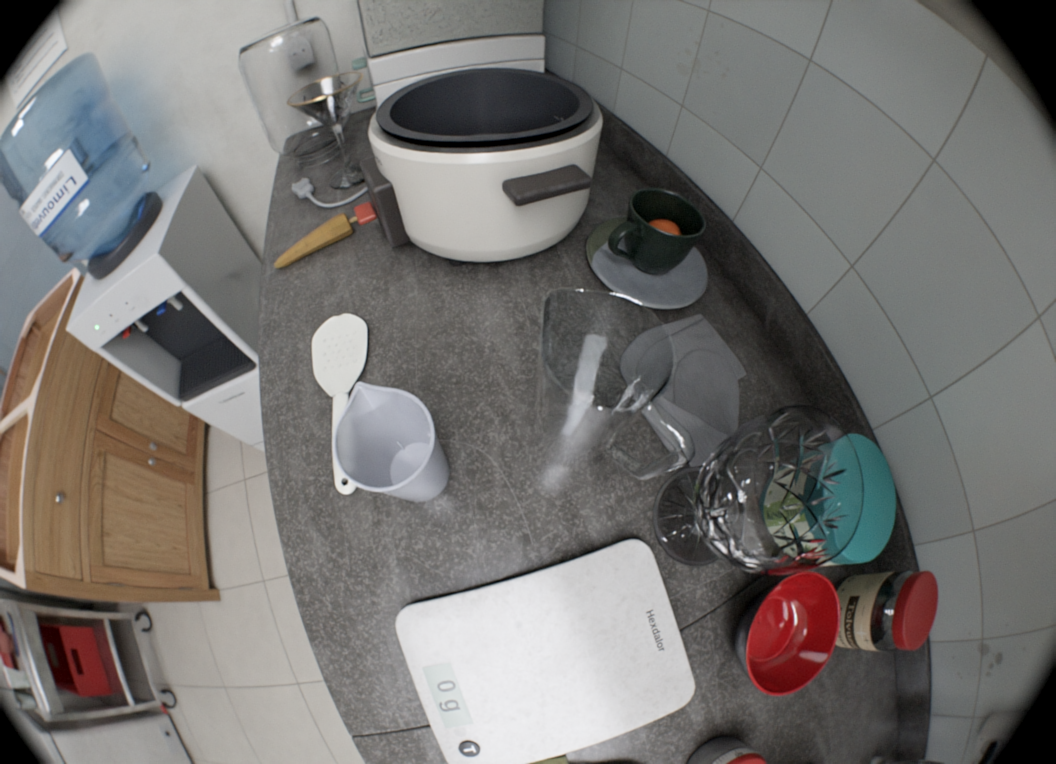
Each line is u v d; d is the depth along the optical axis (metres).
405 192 0.325
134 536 0.671
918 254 0.171
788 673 0.212
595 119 0.306
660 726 0.226
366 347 0.367
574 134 0.289
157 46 0.227
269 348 0.375
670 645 0.246
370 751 0.211
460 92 0.376
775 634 0.247
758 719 0.216
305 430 0.336
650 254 0.365
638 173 0.507
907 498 0.233
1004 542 0.095
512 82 0.367
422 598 0.279
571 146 0.289
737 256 0.394
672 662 0.239
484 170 0.284
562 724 0.219
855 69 0.132
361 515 0.306
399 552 0.294
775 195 0.306
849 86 0.150
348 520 0.303
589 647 0.248
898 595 0.167
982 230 0.095
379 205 0.342
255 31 0.349
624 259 0.417
